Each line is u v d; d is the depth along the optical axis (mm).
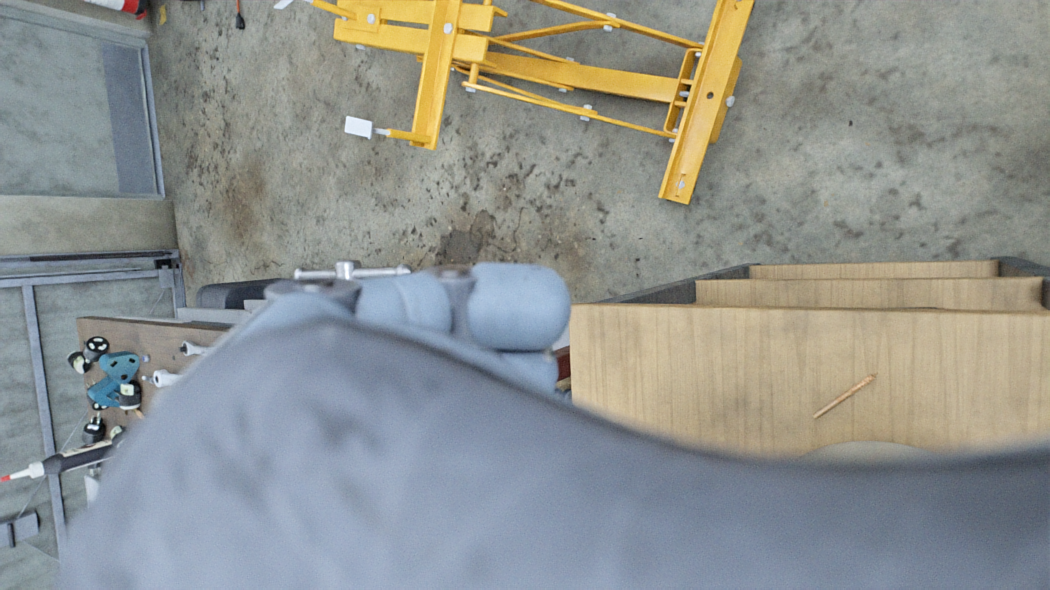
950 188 1075
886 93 1118
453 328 87
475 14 1120
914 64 1087
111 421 1474
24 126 2644
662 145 1400
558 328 88
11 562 2498
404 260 2004
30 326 2522
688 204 1377
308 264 2356
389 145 1985
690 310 538
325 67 2148
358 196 2116
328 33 2115
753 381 511
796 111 1216
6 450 2487
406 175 1951
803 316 480
